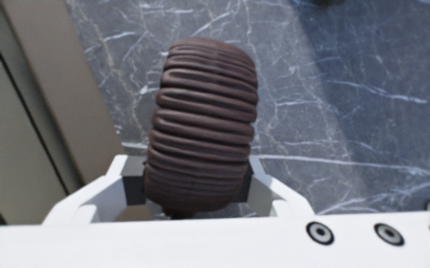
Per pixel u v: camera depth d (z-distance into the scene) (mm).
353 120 242
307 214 81
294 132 236
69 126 210
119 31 200
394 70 239
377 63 235
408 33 234
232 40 213
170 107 74
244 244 61
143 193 101
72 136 212
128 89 208
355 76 234
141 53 205
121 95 209
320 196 252
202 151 75
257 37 215
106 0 194
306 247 61
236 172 81
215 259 57
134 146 218
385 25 229
